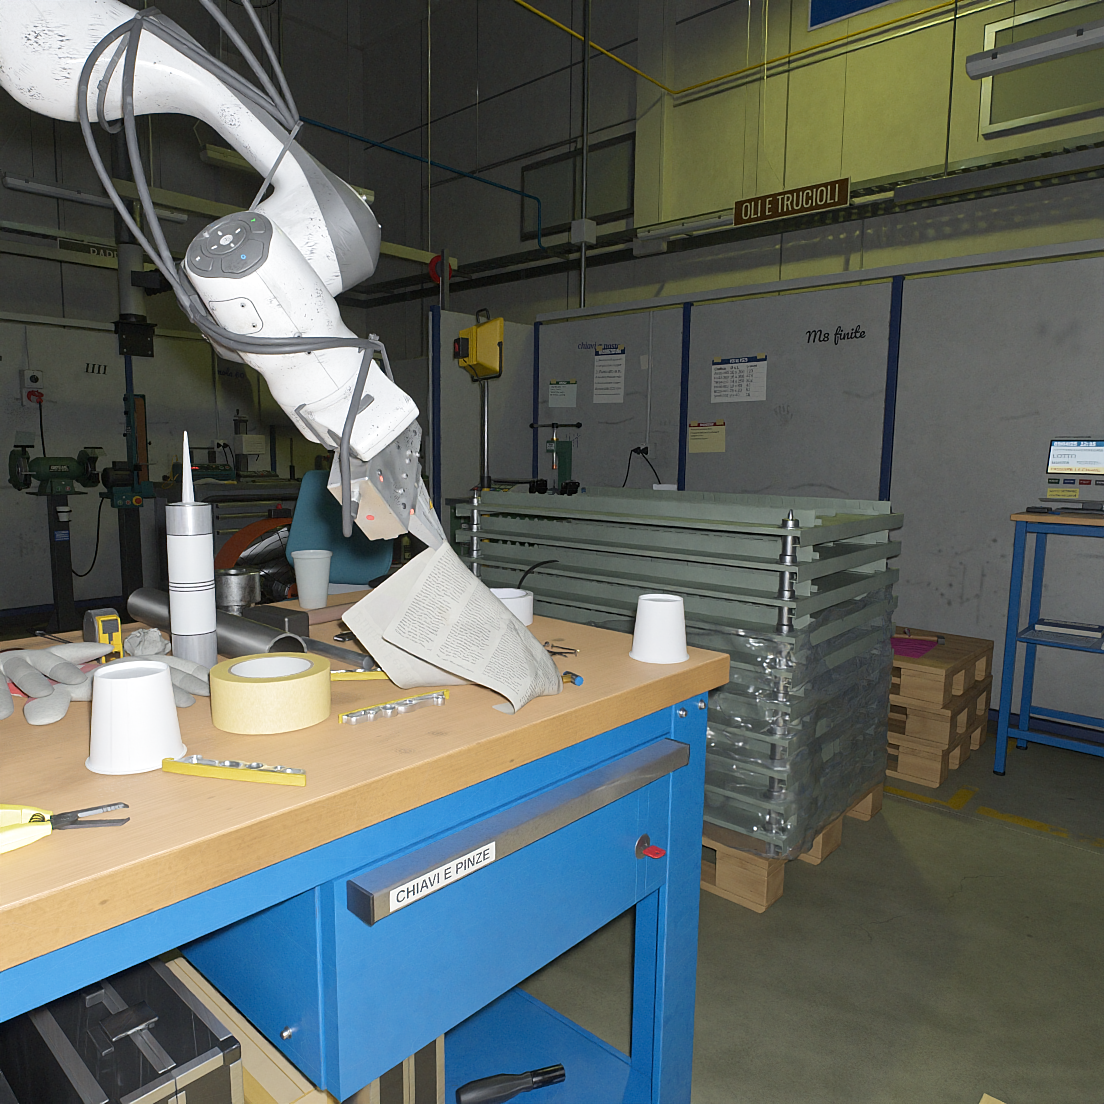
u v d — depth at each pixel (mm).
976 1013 1658
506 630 857
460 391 4430
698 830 1097
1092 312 2937
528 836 783
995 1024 1625
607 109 7896
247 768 666
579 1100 1148
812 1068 1506
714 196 7201
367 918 650
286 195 673
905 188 4273
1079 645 2732
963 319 3232
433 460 4353
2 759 691
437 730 780
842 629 2142
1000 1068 1507
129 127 589
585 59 4380
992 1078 1482
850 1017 1645
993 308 3156
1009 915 2016
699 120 7234
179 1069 690
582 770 898
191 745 731
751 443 3912
